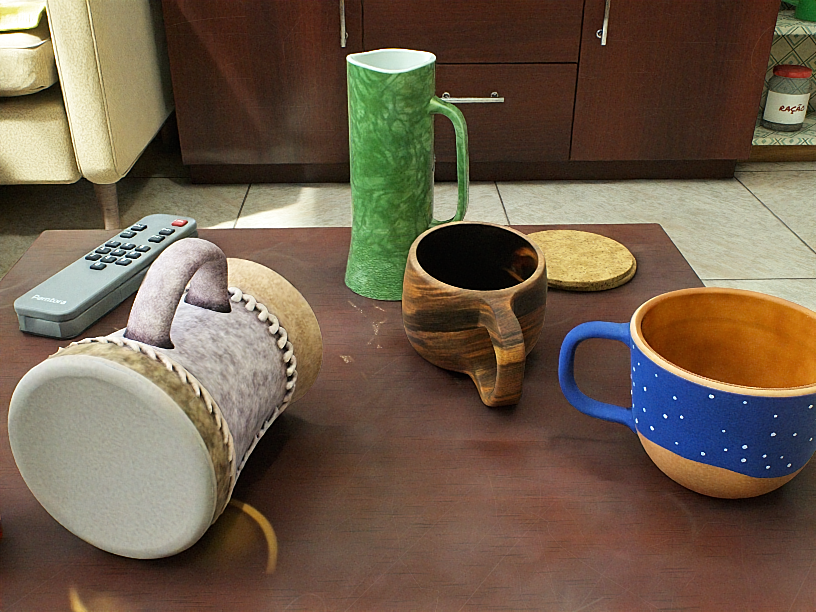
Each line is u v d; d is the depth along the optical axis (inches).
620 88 75.77
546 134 77.65
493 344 18.03
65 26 60.06
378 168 21.96
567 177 82.40
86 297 22.01
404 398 19.36
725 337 17.63
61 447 14.13
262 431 16.16
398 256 23.07
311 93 75.33
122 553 14.69
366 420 18.62
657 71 75.12
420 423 18.52
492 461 17.38
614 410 17.38
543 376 20.14
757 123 88.45
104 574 14.72
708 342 17.73
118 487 14.11
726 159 81.90
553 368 20.44
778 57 89.62
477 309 18.61
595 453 17.60
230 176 81.54
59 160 65.56
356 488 16.66
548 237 26.26
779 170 84.84
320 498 16.41
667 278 24.64
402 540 15.42
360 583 14.53
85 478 14.26
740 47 74.29
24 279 24.69
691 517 15.92
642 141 78.18
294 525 15.77
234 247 26.61
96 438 13.80
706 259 66.81
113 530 14.57
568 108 76.53
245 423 14.93
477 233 21.11
